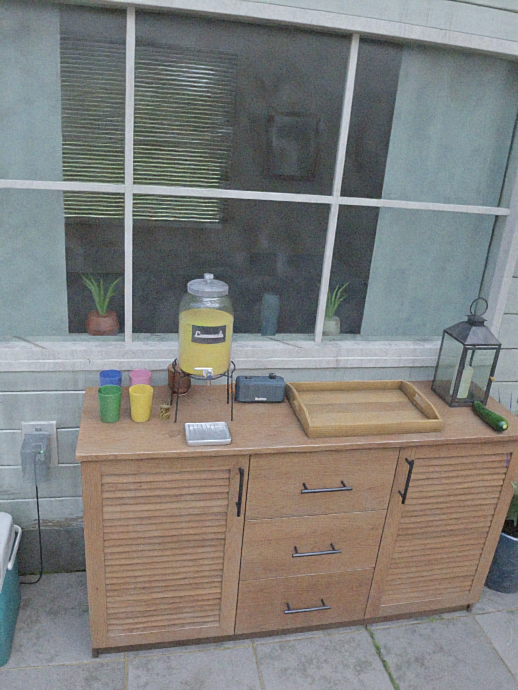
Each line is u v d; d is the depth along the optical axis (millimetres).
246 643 2030
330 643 2056
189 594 1866
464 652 2054
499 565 2282
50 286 1976
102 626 1840
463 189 2182
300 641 2055
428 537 1996
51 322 2023
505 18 1800
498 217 2194
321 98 4176
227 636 2019
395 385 2110
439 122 2060
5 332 2017
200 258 4066
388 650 2043
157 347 1994
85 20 3669
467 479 1930
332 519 1865
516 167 2082
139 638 1894
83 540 2236
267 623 1990
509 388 2386
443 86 2005
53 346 1927
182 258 4024
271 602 1954
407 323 2364
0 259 1917
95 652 1905
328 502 1833
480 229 2266
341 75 4142
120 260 3836
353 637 2088
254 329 3789
